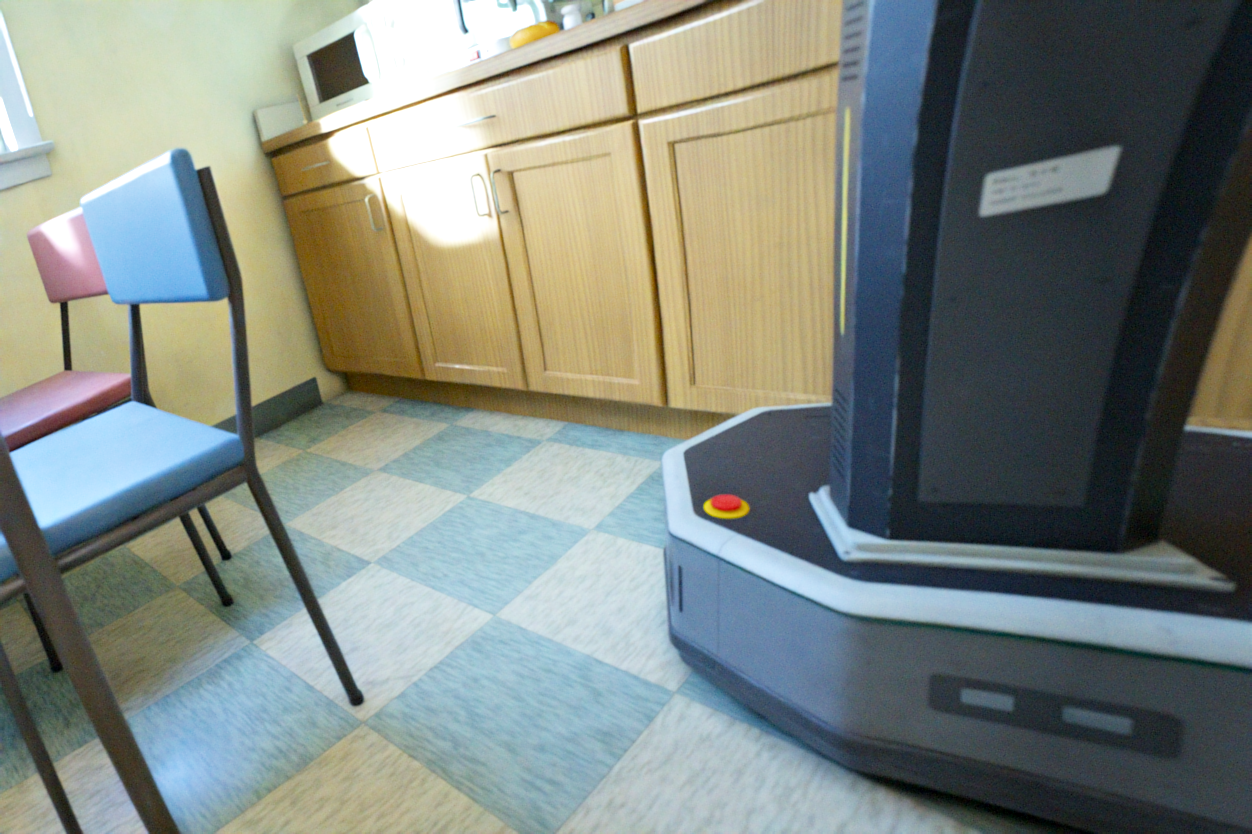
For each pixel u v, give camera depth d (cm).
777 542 64.9
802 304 102.6
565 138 126.3
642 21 104.2
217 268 79.0
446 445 172.8
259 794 86.2
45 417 124.9
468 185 152.2
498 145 142.3
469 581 117.0
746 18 93.9
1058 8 42.7
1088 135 44.0
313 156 192.2
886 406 54.6
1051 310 47.6
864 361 55.0
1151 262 45.2
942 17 44.6
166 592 144.5
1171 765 50.7
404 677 99.6
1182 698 48.7
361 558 135.1
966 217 47.5
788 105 93.7
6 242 173.5
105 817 89.1
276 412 223.7
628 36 109.8
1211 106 42.3
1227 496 57.7
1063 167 44.8
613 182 121.9
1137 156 43.7
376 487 162.6
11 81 166.5
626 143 116.3
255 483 84.3
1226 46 41.4
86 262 138.4
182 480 79.9
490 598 110.7
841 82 52.8
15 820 92.3
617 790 70.5
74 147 179.2
